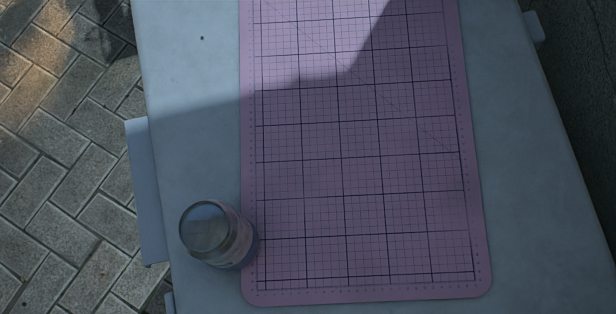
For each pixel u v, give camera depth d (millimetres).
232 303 720
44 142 1712
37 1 1850
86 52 1792
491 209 740
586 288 708
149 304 1569
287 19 826
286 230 740
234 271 731
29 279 1603
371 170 758
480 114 777
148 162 795
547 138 764
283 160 767
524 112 776
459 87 786
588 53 859
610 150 855
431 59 799
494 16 818
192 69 814
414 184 750
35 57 1793
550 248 724
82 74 1770
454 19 815
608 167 874
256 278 724
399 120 776
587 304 703
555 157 756
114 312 1564
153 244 763
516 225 733
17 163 1696
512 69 794
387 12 823
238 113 792
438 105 780
